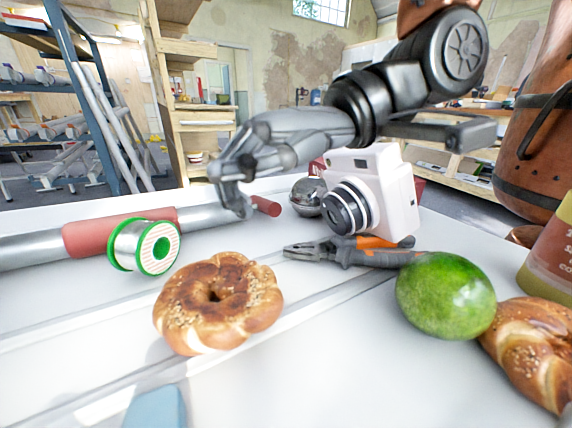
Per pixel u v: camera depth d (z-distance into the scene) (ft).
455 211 7.695
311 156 0.546
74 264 0.904
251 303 0.610
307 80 22.465
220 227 1.206
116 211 1.328
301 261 0.974
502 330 0.602
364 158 0.877
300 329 0.682
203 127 5.129
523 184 1.237
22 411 0.484
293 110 0.551
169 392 0.456
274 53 19.978
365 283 0.855
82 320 0.673
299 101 21.693
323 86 23.304
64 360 0.579
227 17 17.318
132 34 14.167
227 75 26.479
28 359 0.578
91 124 4.940
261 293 0.640
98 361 0.580
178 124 4.866
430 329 0.580
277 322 0.690
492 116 6.975
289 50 20.495
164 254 0.870
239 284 0.666
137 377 0.542
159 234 0.824
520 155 1.181
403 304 0.633
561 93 0.993
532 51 14.758
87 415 0.475
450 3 0.587
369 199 0.898
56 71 14.145
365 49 20.723
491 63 16.775
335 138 0.587
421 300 0.580
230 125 5.399
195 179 7.304
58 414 0.474
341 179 0.993
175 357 0.588
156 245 0.889
